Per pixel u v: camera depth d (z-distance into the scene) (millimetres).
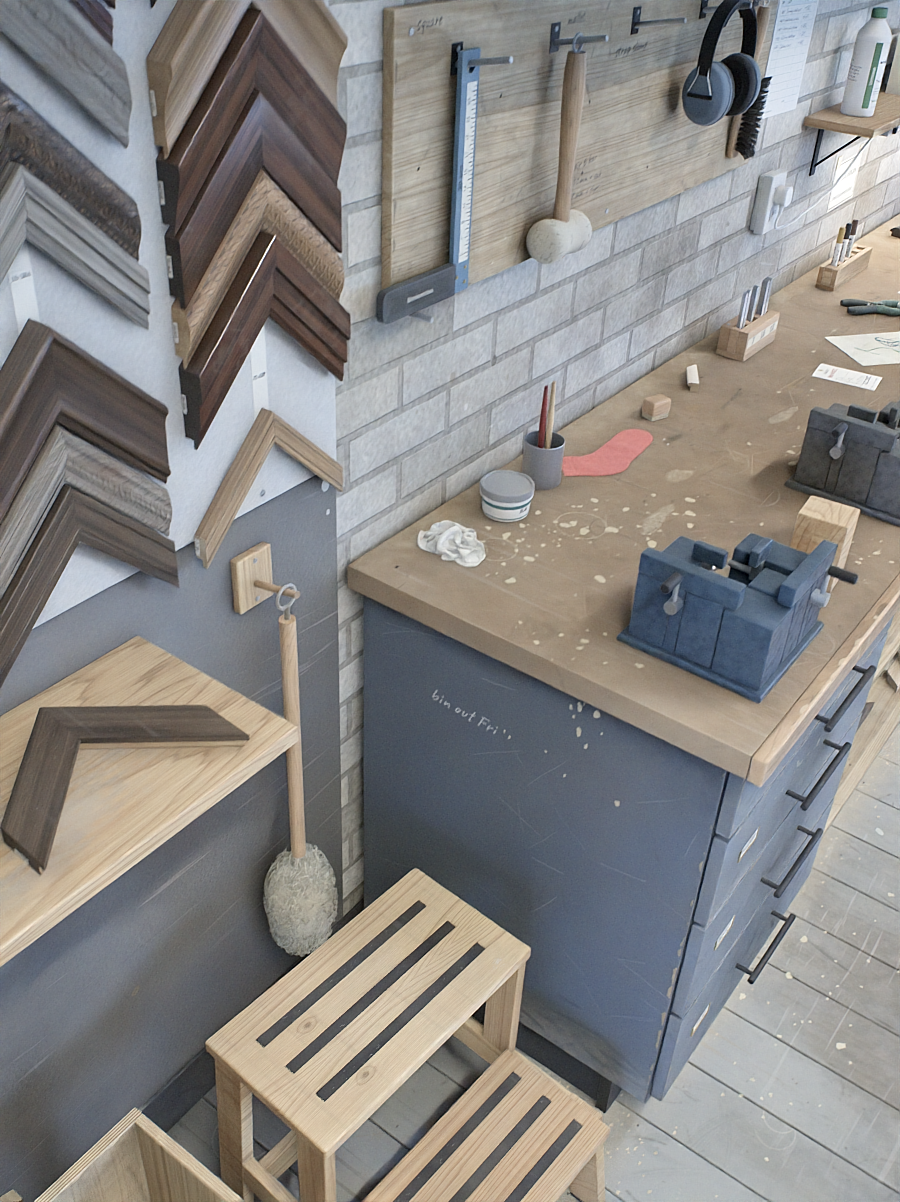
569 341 1940
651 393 2151
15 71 960
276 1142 1836
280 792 1741
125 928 1555
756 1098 1934
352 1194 1774
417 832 1864
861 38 2335
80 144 1035
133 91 1059
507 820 1709
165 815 1122
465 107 1414
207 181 1144
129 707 1214
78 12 959
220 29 1087
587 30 1603
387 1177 1563
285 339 1352
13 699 1237
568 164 1609
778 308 2539
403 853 1916
